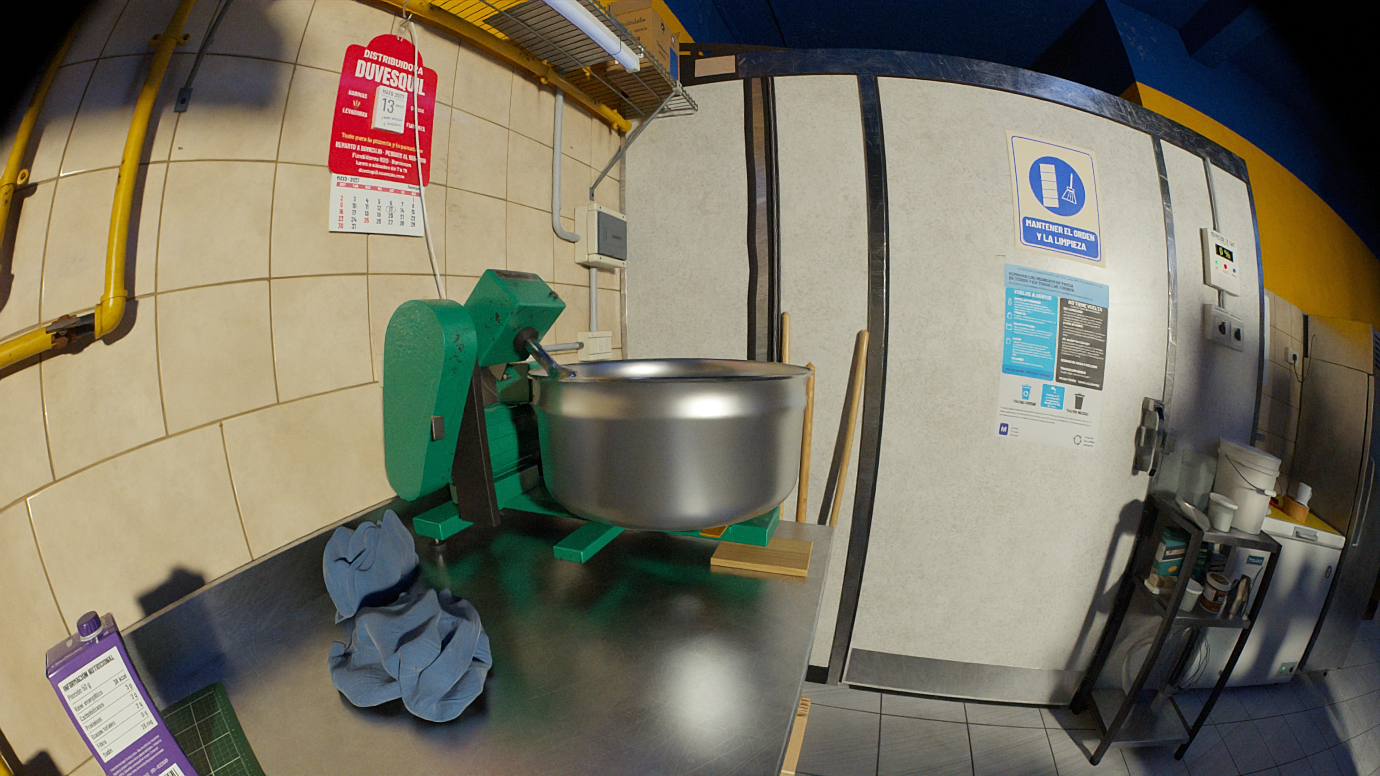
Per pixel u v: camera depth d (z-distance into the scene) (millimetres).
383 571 606
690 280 1448
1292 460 1050
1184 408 933
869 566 1534
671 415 560
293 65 365
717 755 394
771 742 406
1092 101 715
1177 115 825
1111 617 1227
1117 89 1074
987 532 1346
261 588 521
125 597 334
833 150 1145
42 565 199
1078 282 990
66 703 122
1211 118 673
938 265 1158
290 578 570
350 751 358
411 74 581
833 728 1511
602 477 610
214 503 480
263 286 495
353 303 664
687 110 1240
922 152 1046
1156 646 914
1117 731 1025
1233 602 785
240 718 357
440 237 808
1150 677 1196
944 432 1311
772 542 797
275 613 544
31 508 183
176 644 380
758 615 613
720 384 557
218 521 488
